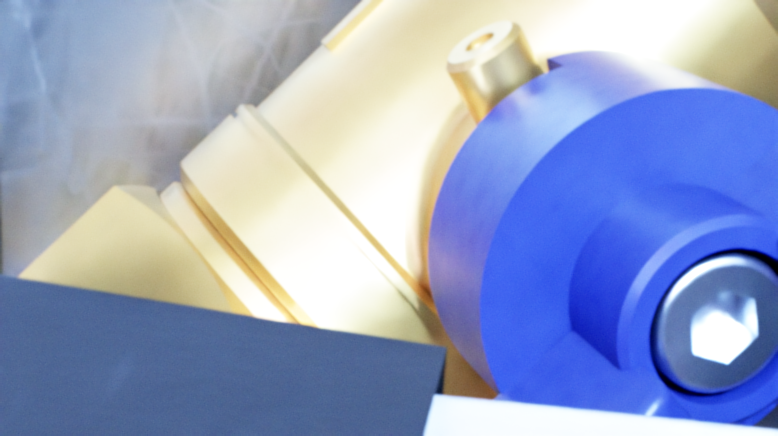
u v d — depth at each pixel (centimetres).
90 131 13.2
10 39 12.8
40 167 13.2
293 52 13.5
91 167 13.3
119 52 13.1
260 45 13.4
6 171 13.1
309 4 13.4
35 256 13.5
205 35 13.3
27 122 13.1
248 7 13.3
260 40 13.4
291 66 13.6
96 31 13.0
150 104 13.3
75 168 13.3
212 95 13.4
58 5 12.8
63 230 13.5
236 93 13.5
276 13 13.4
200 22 13.2
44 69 13.0
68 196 13.4
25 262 13.5
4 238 13.3
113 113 13.2
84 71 13.1
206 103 13.5
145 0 13.0
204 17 13.2
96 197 13.5
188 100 13.4
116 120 13.3
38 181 13.3
